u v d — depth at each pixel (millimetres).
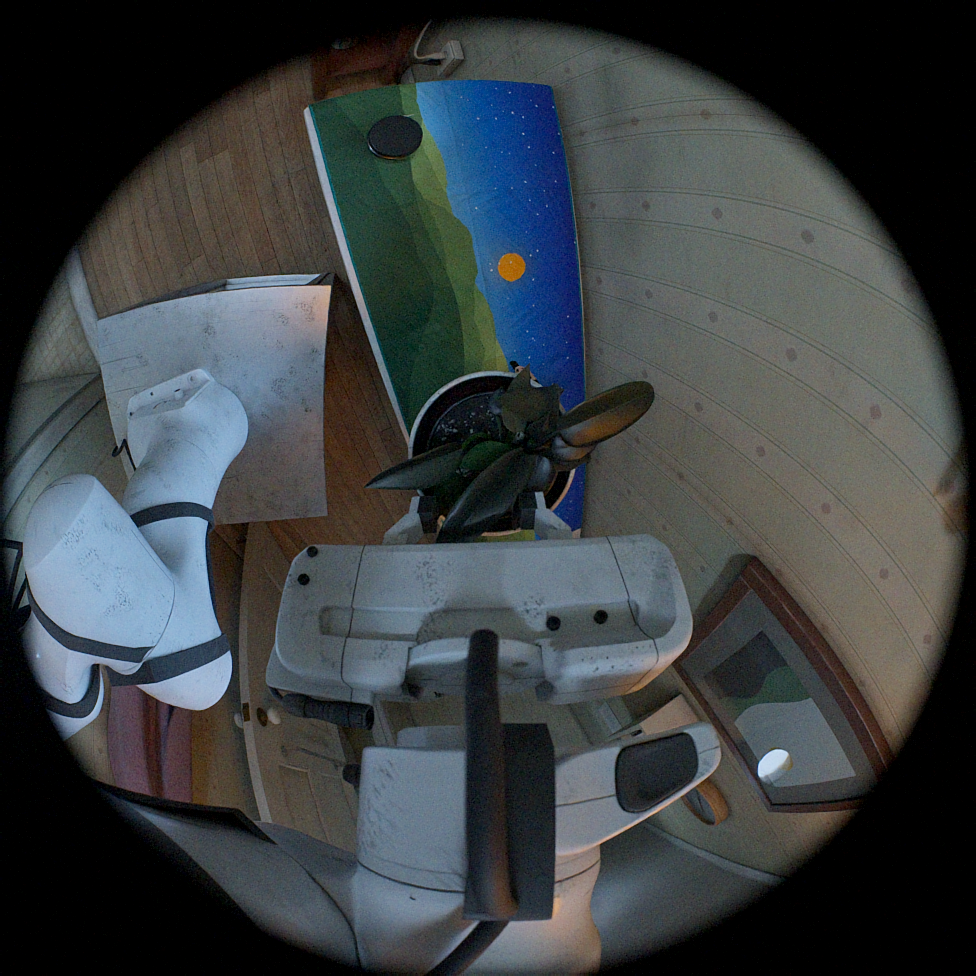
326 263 855
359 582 151
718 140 130
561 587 145
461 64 266
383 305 387
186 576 216
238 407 388
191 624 191
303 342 388
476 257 387
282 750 715
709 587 493
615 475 674
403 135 218
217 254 644
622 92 156
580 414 197
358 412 1265
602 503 777
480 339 474
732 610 416
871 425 155
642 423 523
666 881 595
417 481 203
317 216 729
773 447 293
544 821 57
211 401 334
